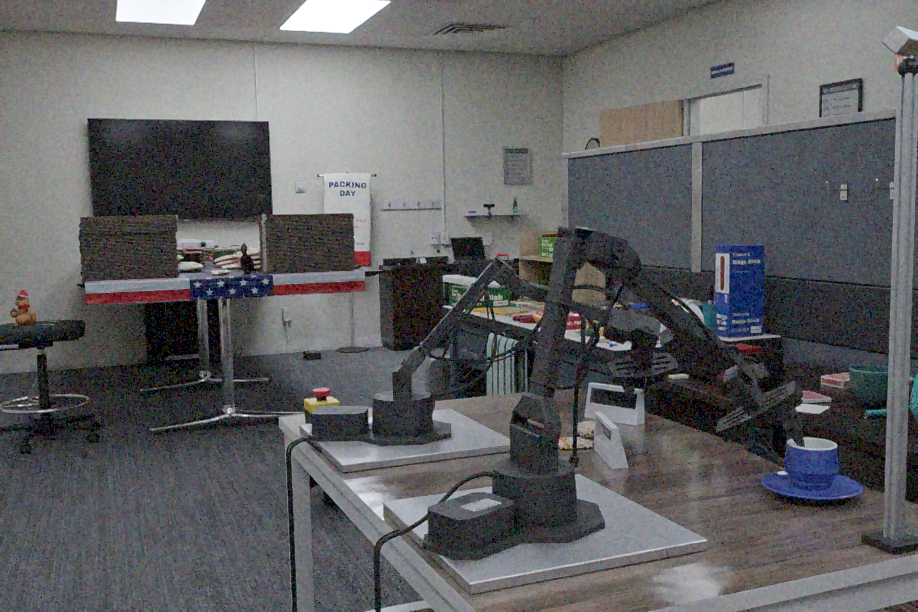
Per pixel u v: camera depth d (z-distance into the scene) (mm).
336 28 7388
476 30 7608
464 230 8772
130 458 4747
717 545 1329
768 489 1586
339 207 8116
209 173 7805
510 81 8799
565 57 8912
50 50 7351
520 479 1343
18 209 7375
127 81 7578
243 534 3584
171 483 4288
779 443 1967
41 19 6887
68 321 5215
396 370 1927
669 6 6863
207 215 7831
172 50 7681
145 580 3149
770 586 1187
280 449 4869
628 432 2008
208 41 7777
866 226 2299
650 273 3208
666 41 7347
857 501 1513
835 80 5708
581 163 3623
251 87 7939
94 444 5055
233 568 3240
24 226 7402
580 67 8652
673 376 2302
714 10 6765
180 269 5102
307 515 2217
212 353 7817
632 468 1730
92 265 4606
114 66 7532
